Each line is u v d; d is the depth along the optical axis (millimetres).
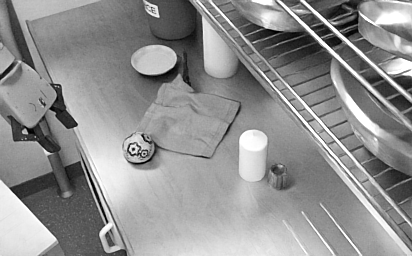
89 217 2367
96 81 1631
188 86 1571
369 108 751
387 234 1235
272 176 1306
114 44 1754
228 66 1593
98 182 1355
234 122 1495
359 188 812
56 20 1857
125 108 1547
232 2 1030
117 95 1585
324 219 1268
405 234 710
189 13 1700
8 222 1374
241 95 1569
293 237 1237
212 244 1231
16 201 1419
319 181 1345
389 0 715
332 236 1235
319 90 963
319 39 728
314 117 818
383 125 727
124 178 1371
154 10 1671
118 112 1536
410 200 794
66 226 2339
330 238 1232
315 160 1392
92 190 2068
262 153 1275
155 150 1433
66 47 1751
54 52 1735
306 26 748
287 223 1260
